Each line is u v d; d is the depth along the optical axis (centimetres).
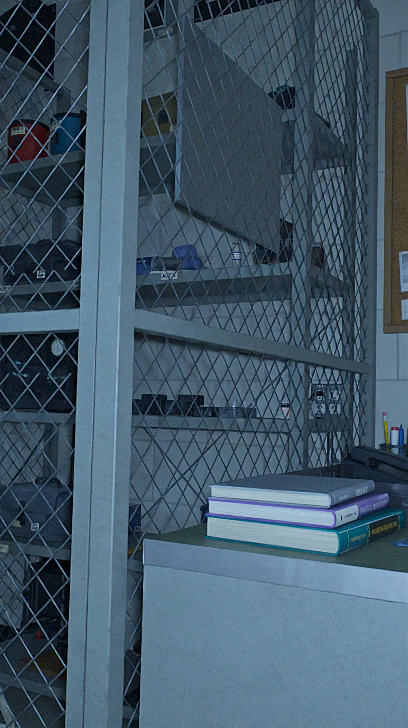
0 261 226.5
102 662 93.3
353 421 190.9
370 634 77.2
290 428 169.0
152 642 90.4
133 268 98.6
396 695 75.5
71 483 252.6
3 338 222.1
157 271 194.7
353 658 77.9
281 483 97.4
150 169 221.4
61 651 216.5
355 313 208.8
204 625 87.0
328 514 85.6
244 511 91.1
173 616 89.1
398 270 202.3
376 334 205.4
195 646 87.4
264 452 219.9
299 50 159.7
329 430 184.6
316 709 79.5
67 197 253.1
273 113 151.5
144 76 251.5
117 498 94.9
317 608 80.2
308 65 172.9
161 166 218.4
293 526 86.8
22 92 279.7
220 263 231.7
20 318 104.7
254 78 230.1
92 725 93.4
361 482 101.7
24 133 223.0
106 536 94.3
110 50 99.3
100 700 93.0
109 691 93.0
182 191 113.6
